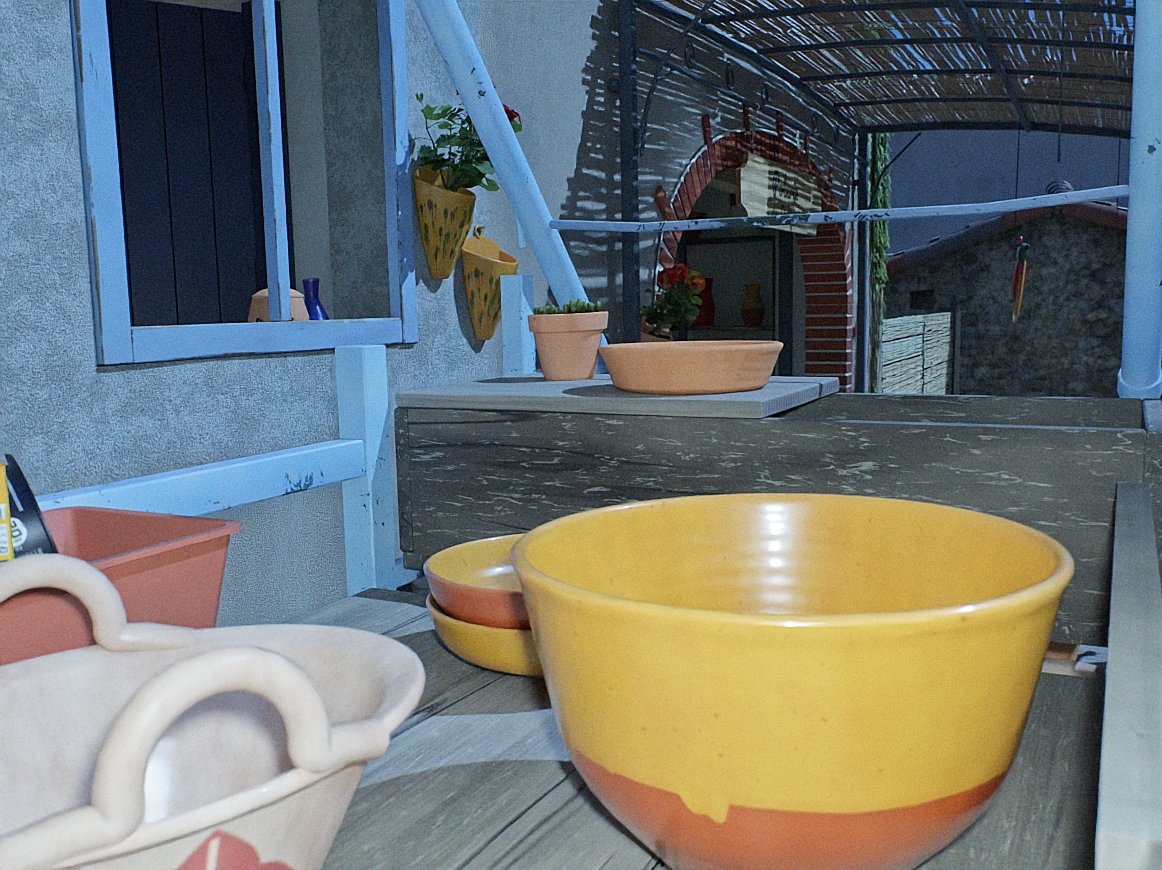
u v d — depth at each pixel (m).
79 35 1.526
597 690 0.485
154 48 2.258
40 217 1.493
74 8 1.521
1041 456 0.887
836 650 0.427
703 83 3.539
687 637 0.441
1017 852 0.580
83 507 0.811
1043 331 9.612
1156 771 0.332
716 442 1.015
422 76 2.279
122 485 0.878
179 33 2.282
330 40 2.296
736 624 0.429
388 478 1.181
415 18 2.249
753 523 0.688
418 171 2.268
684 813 0.475
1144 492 0.795
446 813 0.638
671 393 1.068
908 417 1.202
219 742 0.540
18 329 1.470
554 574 0.608
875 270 6.300
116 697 0.532
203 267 2.355
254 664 0.370
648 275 3.392
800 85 4.621
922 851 0.482
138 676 0.539
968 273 9.838
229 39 2.340
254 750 0.538
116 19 2.213
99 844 0.342
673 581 0.676
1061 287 9.506
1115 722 0.371
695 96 3.695
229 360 1.819
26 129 1.469
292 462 1.050
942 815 0.468
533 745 0.734
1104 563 0.875
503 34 2.563
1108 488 0.867
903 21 3.602
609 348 1.085
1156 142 1.030
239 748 0.539
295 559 1.984
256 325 1.858
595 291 3.059
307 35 2.322
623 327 3.164
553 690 0.530
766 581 0.684
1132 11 3.013
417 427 1.169
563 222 1.390
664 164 3.474
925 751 0.449
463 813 0.638
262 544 1.906
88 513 0.802
